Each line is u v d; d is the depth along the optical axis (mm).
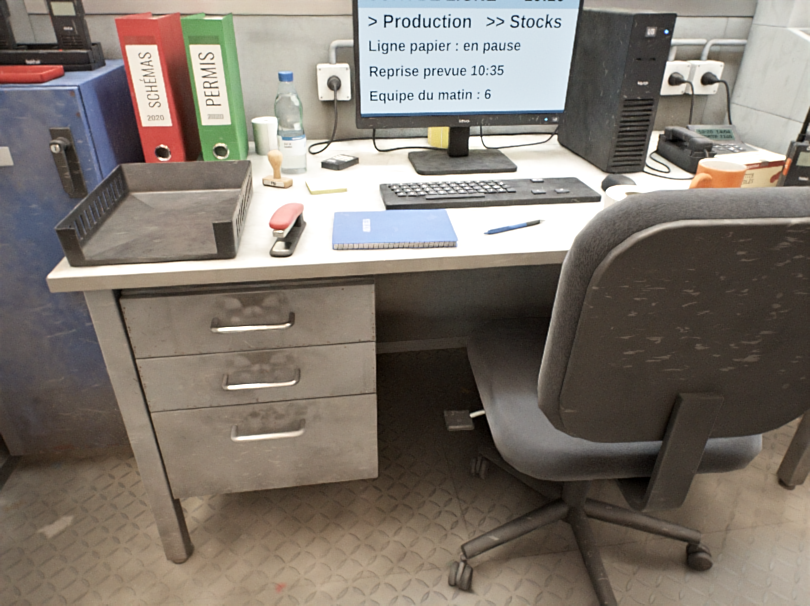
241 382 1027
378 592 1189
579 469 898
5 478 1437
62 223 845
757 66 1572
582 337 692
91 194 959
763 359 739
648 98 1225
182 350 976
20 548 1273
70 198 1141
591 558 1136
